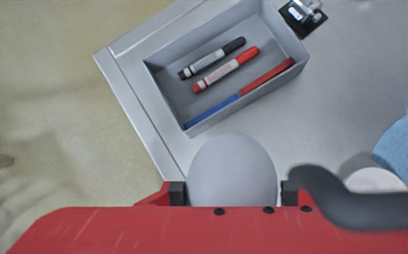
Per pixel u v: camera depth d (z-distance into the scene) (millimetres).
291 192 181
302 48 481
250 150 189
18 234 1377
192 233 131
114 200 1353
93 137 1418
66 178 1398
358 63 539
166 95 567
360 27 551
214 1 595
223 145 192
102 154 1398
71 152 1418
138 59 592
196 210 148
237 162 181
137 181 1356
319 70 545
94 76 1474
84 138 1423
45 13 1572
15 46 1557
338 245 119
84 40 1516
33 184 1411
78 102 1459
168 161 544
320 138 524
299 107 538
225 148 189
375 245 118
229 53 556
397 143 506
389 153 504
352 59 542
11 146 1459
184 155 547
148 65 536
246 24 575
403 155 502
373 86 529
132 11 1513
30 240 133
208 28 531
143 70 586
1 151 1461
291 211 143
